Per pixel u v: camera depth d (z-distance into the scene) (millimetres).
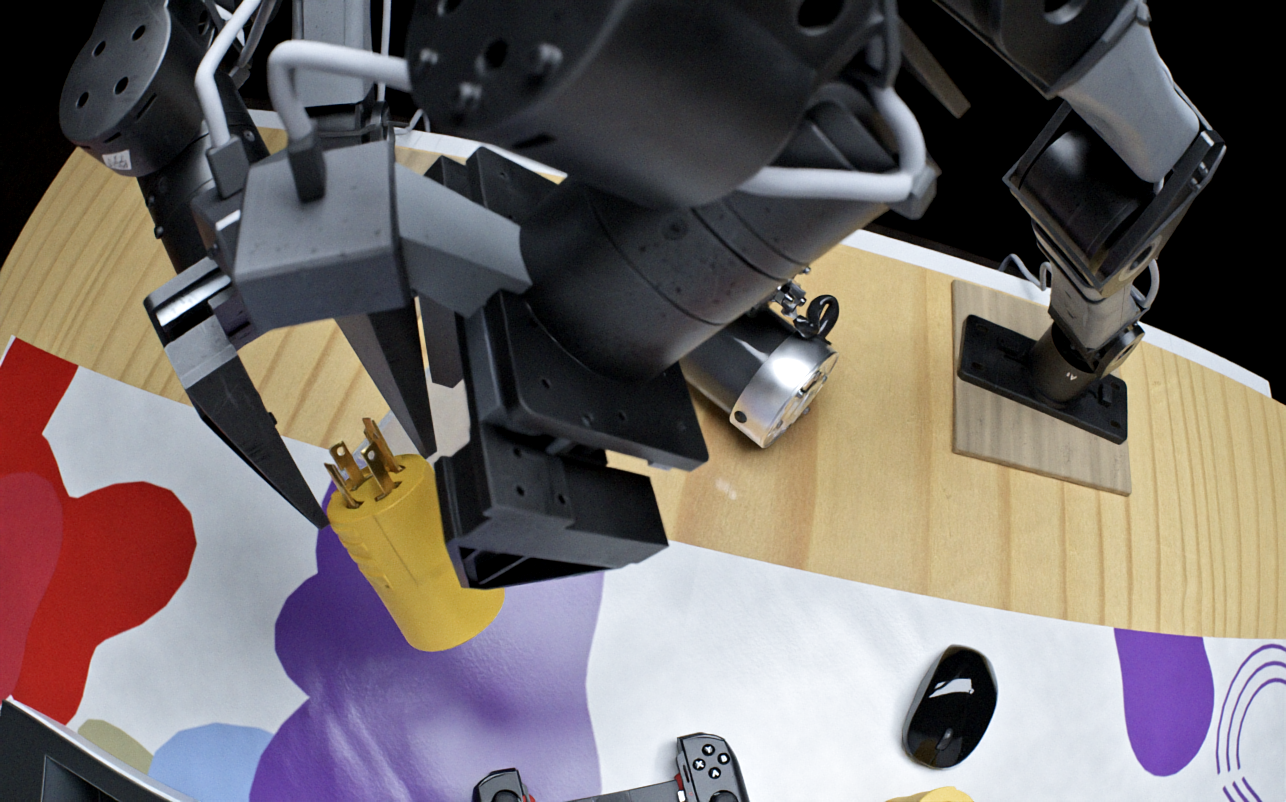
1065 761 519
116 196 709
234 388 269
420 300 291
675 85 128
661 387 247
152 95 214
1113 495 655
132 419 579
